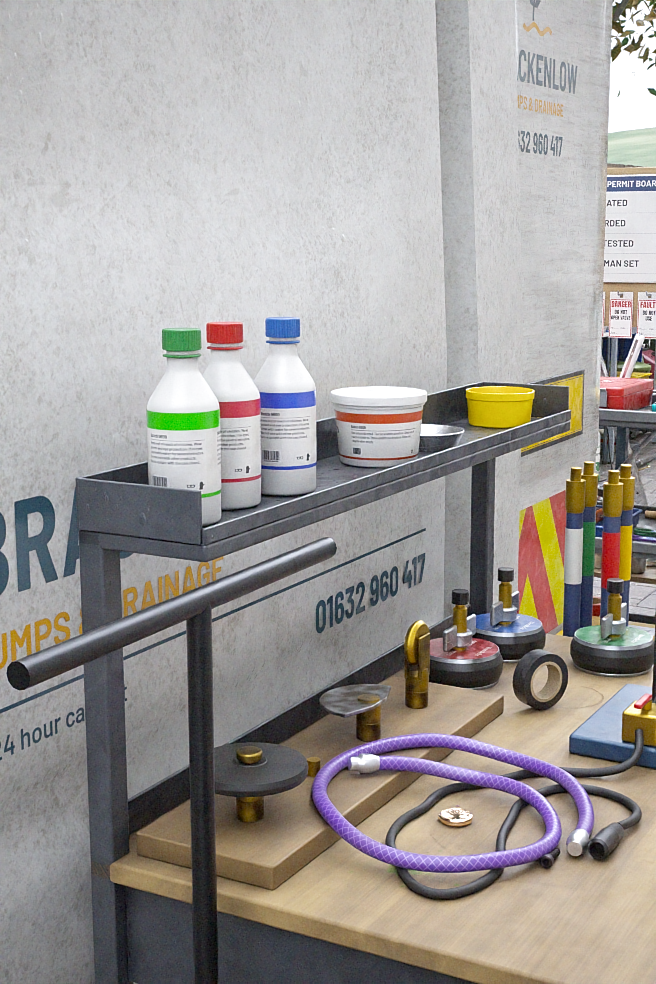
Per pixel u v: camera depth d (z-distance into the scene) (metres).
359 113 1.560
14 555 1.096
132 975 1.149
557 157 2.565
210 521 1.084
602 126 2.744
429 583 1.790
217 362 1.139
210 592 0.985
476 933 1.005
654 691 1.365
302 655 1.526
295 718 1.400
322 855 1.131
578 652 1.596
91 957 1.229
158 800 1.203
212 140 1.313
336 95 1.513
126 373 1.202
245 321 1.361
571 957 0.972
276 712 1.483
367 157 1.580
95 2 1.158
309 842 1.114
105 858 1.122
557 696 1.474
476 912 1.036
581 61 2.630
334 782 1.229
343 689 1.359
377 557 1.649
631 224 4.092
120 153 1.195
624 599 1.774
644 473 7.914
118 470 1.113
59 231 1.127
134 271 1.206
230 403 1.129
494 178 1.879
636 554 3.754
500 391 1.683
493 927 1.014
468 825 1.187
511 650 1.625
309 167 1.470
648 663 1.585
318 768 1.242
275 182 1.412
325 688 1.451
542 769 1.267
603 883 1.082
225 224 1.337
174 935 1.119
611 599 1.600
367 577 1.631
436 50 1.709
